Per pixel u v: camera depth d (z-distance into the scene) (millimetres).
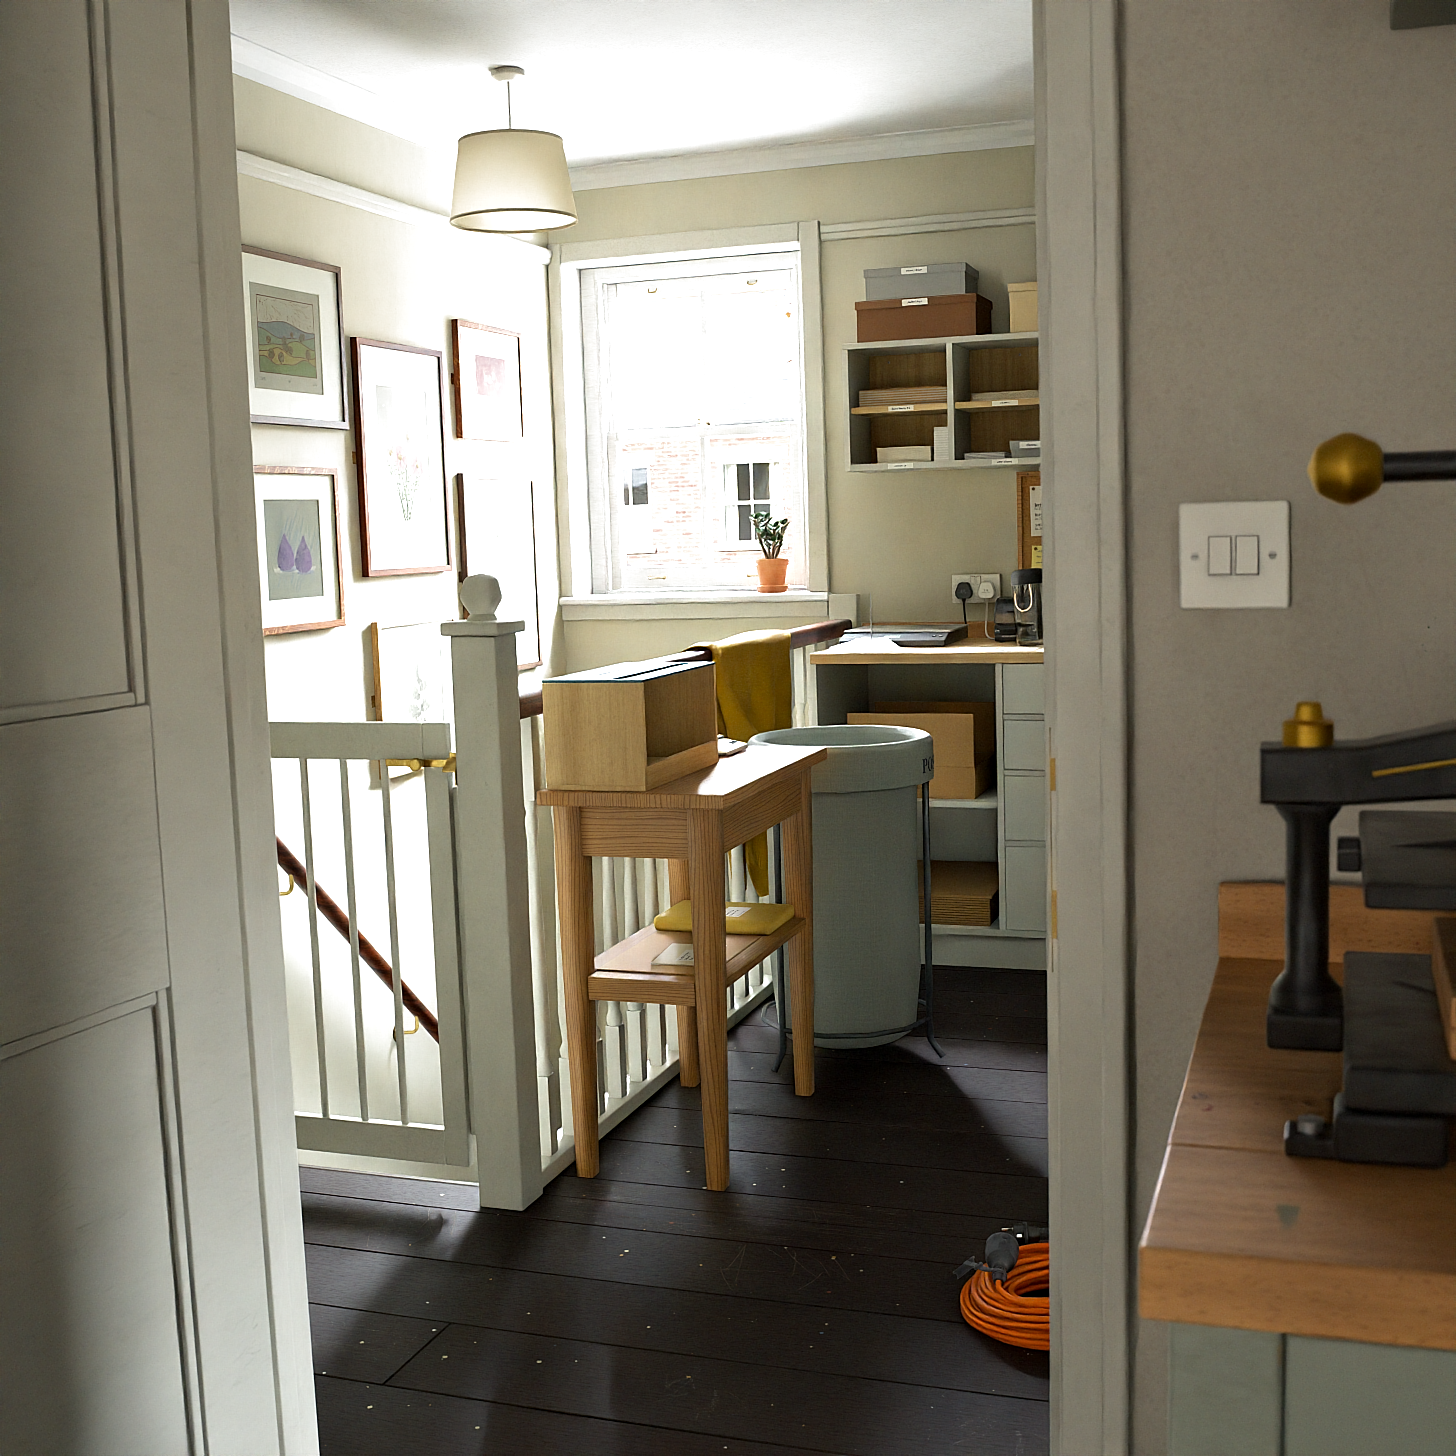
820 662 4862
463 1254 3013
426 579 4890
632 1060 3826
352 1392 2528
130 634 1602
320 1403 2497
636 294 5760
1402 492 1350
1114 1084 1456
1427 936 1338
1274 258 1361
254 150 4089
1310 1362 854
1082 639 1429
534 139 4232
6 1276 1481
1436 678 1358
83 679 1557
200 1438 1696
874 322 5068
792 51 4231
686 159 5401
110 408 1580
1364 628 1371
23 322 1484
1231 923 1386
